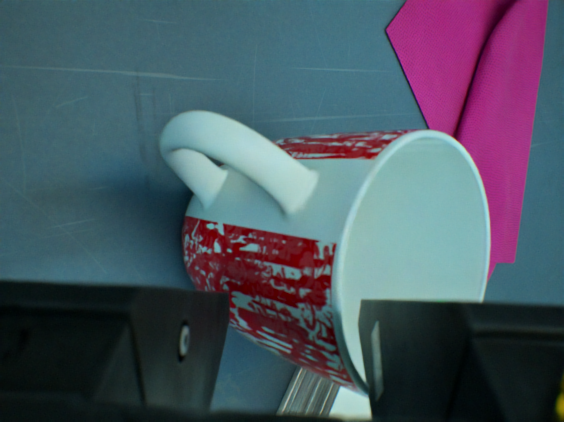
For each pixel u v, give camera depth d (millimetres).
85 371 53
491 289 389
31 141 152
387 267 201
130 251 177
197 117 122
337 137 149
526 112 401
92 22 161
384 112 273
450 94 317
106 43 165
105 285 63
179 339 85
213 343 124
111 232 171
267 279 135
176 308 83
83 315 60
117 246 173
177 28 182
